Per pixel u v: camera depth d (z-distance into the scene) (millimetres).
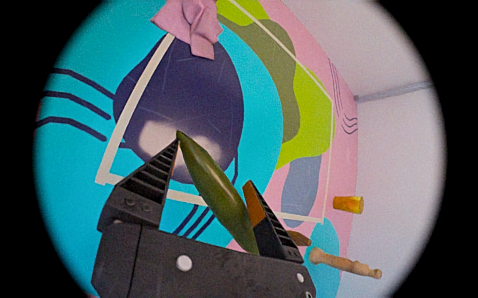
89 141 212
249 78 418
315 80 646
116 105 239
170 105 294
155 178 91
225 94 370
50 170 174
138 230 54
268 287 68
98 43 216
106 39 223
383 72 729
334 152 698
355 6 484
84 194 203
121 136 242
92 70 213
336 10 533
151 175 91
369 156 855
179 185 296
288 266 91
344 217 746
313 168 575
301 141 539
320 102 652
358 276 675
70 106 194
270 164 441
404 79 703
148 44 270
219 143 352
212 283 54
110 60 230
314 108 614
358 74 813
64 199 183
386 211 694
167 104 291
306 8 570
